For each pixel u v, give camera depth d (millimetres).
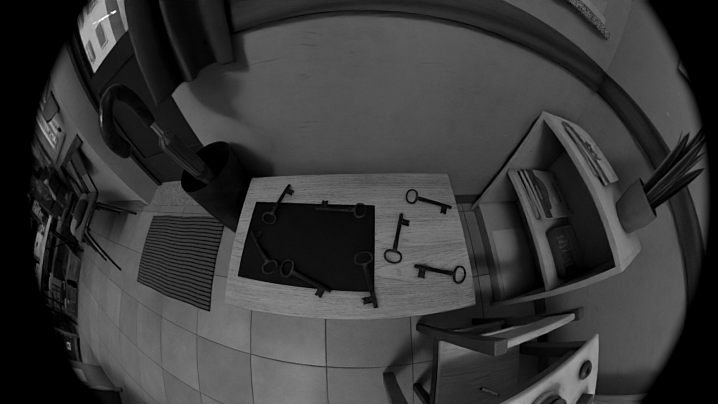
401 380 531
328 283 414
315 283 403
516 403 156
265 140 566
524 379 446
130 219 804
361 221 498
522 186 578
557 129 365
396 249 455
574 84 325
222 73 346
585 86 311
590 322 298
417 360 576
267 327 624
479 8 235
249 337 588
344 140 594
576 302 405
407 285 417
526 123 504
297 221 493
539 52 280
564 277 373
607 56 175
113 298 435
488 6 225
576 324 364
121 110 406
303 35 313
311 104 474
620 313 175
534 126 459
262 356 553
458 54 351
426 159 678
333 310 385
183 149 279
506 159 668
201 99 390
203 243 787
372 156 661
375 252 459
